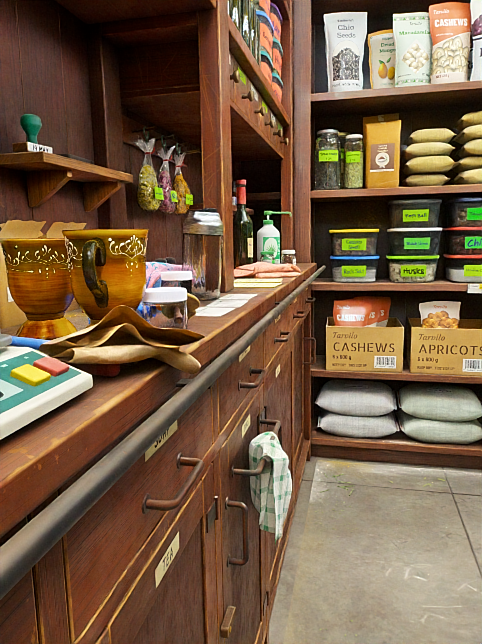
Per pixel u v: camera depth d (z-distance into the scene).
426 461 2.240
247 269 1.475
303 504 1.937
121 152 1.143
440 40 1.973
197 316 0.760
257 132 1.541
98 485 0.269
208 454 0.698
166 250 1.511
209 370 0.484
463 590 1.454
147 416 0.491
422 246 2.106
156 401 0.447
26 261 0.572
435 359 2.156
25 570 0.209
